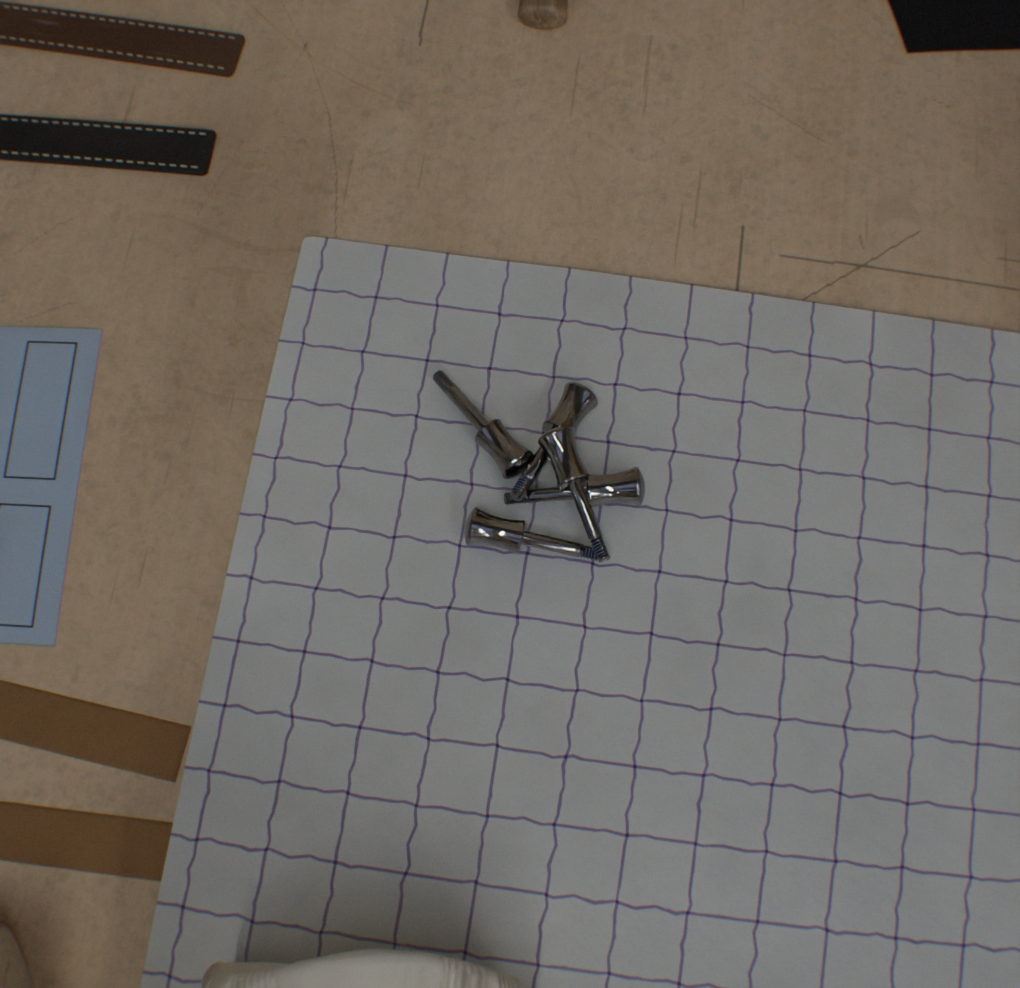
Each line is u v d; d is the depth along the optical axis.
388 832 0.632
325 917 0.618
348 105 0.767
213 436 0.699
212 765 0.641
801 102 0.771
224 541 0.680
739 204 0.748
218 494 0.688
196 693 0.654
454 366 0.712
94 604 0.668
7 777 0.639
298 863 0.627
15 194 0.746
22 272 0.730
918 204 0.750
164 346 0.715
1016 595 0.672
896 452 0.697
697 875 0.625
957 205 0.750
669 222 0.743
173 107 0.766
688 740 0.647
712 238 0.740
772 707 0.652
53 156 0.751
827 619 0.667
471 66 0.777
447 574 0.674
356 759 0.643
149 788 0.638
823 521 0.684
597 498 0.675
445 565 0.676
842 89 0.775
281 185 0.749
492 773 0.641
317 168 0.753
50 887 0.622
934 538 0.682
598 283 0.728
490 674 0.657
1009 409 0.706
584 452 0.695
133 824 0.632
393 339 0.717
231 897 0.621
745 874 0.626
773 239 0.741
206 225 0.740
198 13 0.789
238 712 0.650
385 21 0.787
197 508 0.685
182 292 0.726
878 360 0.715
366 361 0.713
